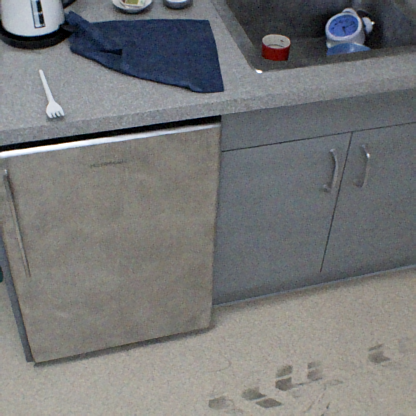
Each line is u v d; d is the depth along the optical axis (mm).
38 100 1514
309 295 2297
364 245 2130
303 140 1747
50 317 1891
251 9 1967
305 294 2300
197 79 1591
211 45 1707
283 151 1754
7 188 1485
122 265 1825
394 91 1716
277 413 1972
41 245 1692
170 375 2054
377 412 1985
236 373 2066
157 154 1593
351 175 1889
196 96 1545
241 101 1553
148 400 1990
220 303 2243
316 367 2090
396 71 1649
